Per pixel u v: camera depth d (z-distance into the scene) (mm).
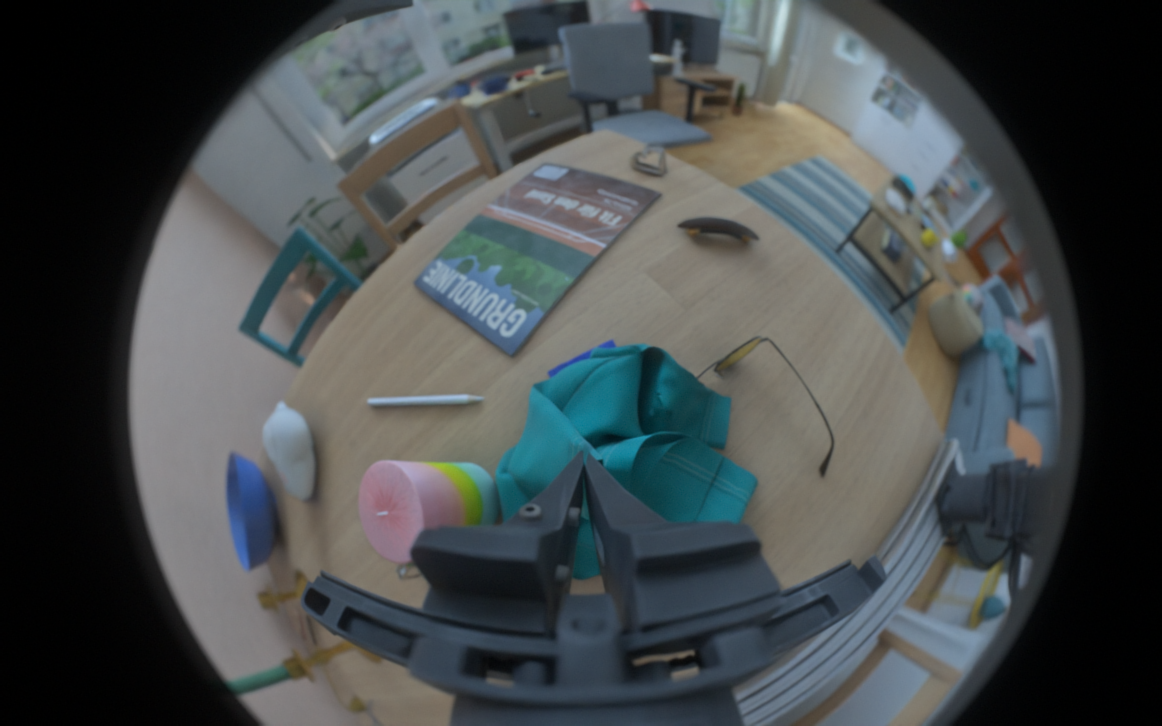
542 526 66
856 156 1467
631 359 175
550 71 631
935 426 181
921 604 515
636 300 250
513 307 254
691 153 1378
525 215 290
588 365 183
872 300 1000
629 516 72
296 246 304
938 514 131
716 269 253
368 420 247
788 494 195
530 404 198
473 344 254
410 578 172
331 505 224
